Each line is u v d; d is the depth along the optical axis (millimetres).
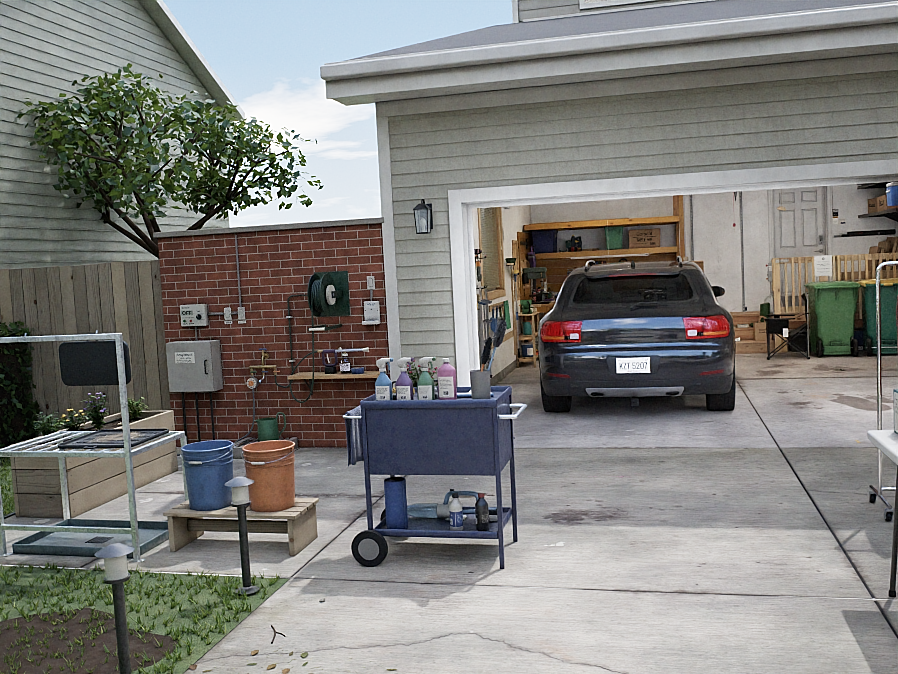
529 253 14284
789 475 6169
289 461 5085
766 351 13399
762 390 9918
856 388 9712
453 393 4650
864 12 6082
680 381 8065
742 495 5732
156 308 8367
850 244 14112
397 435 4678
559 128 7222
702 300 8327
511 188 7327
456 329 7547
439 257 7563
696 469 6483
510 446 4949
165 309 8250
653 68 6745
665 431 7925
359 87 7119
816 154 6768
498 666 3489
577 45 6569
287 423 8053
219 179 16029
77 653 3794
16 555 5232
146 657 3699
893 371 10834
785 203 14439
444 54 6815
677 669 3381
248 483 4373
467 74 6901
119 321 8474
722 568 4434
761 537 4877
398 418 4668
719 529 5059
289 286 7929
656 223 14774
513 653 3599
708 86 6903
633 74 6935
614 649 3585
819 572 4304
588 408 9340
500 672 3437
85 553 5143
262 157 14490
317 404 7965
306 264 7871
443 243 7544
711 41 6448
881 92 6618
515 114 7302
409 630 3881
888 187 12184
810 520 5130
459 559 4783
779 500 5572
